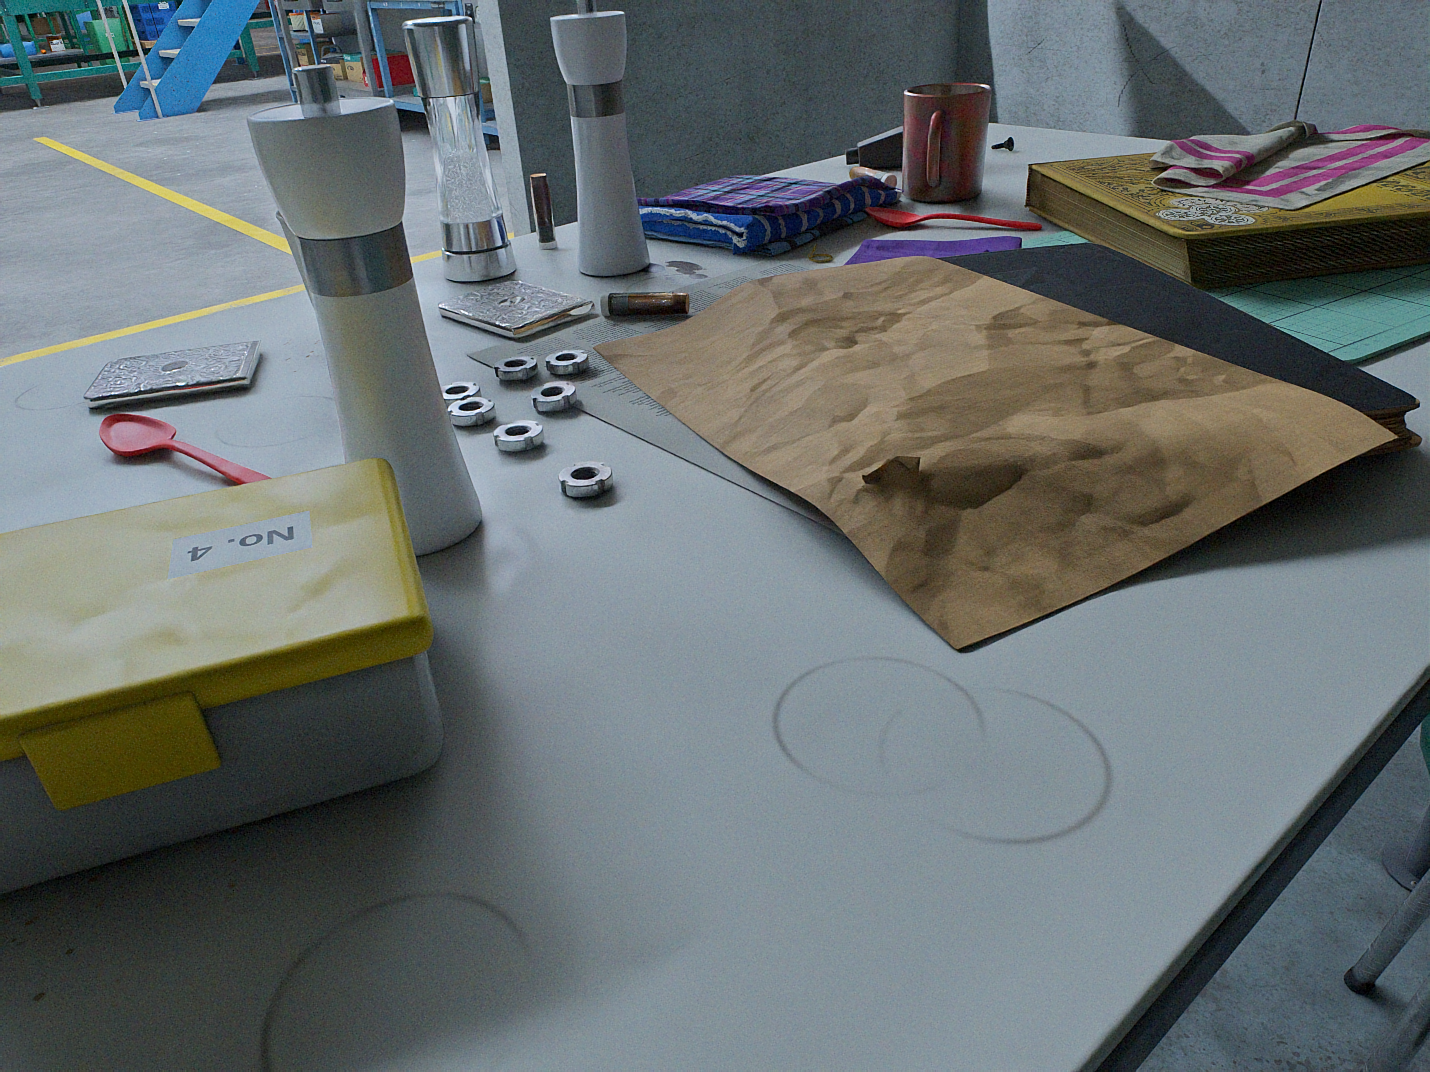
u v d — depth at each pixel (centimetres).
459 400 59.8
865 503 43.8
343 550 34.1
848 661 38.0
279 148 37.6
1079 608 40.0
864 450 46.9
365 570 32.9
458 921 28.9
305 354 70.8
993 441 45.9
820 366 55.7
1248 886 28.6
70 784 28.5
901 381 52.8
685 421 56.8
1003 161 110.9
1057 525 42.6
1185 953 26.8
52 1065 25.9
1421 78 217.7
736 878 29.7
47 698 28.1
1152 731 33.9
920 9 282.0
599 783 33.3
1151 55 257.6
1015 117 292.1
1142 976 26.2
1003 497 43.4
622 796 32.8
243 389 65.7
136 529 36.2
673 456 53.7
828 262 82.3
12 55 1092.5
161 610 31.6
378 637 30.1
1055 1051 24.6
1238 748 33.0
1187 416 46.5
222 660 29.2
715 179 256.6
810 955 27.3
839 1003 26.1
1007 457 44.7
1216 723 34.0
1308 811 30.7
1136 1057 25.8
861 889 29.1
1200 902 28.0
